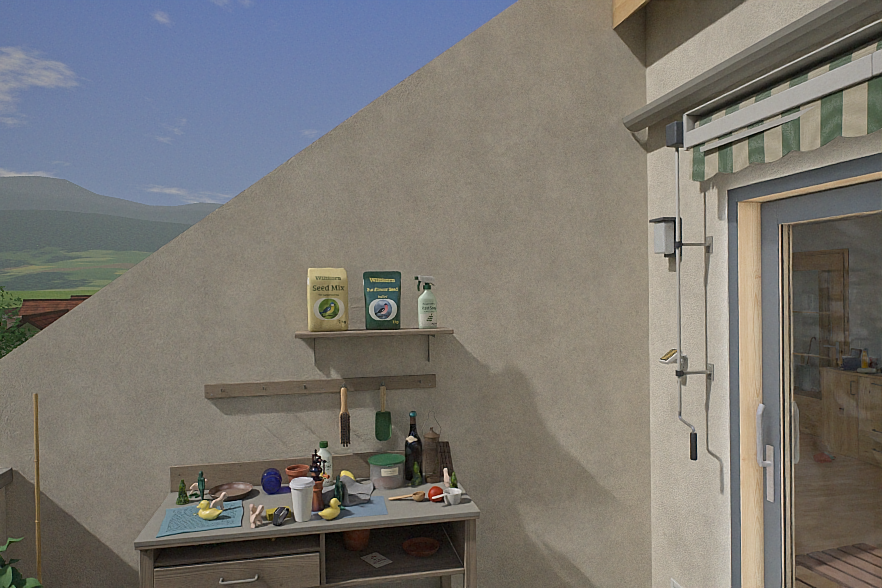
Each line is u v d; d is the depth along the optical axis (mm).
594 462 3032
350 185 2784
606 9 3030
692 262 2722
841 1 1770
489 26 2911
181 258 2642
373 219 2806
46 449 2541
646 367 3086
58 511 2552
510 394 2943
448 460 2796
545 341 2977
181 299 2643
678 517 2861
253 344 2704
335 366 2776
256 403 2708
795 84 1969
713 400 2592
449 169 2876
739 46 2399
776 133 2015
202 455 2664
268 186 2713
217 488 2590
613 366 3050
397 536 2676
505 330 2936
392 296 2713
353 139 2786
